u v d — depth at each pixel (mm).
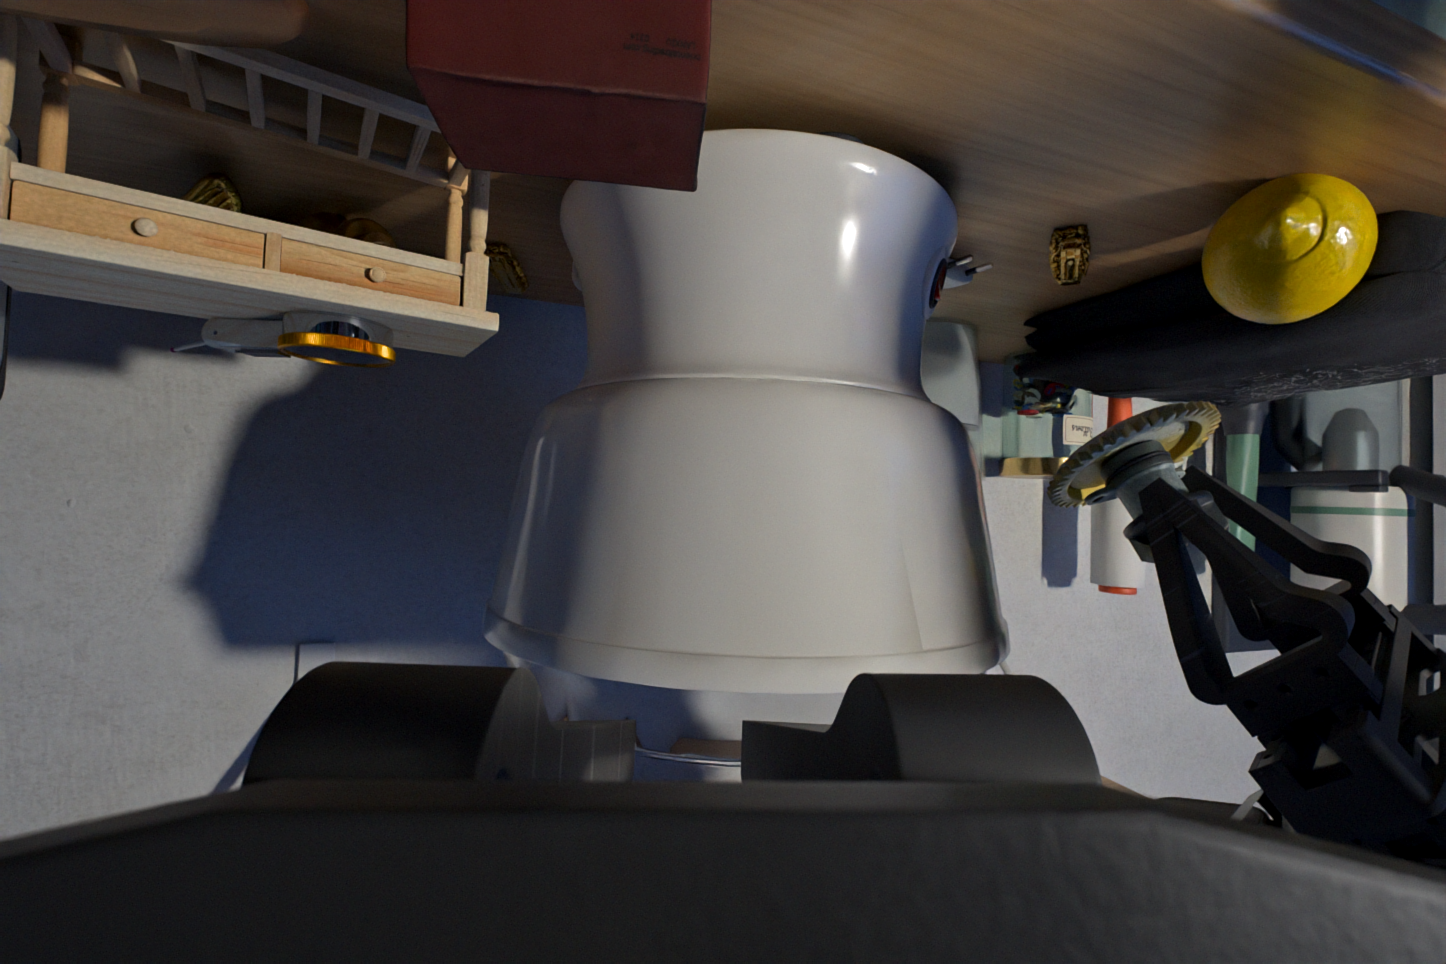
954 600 251
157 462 445
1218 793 814
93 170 326
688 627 222
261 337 252
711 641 220
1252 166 283
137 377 442
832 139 254
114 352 438
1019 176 299
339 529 482
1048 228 352
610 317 295
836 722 74
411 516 499
